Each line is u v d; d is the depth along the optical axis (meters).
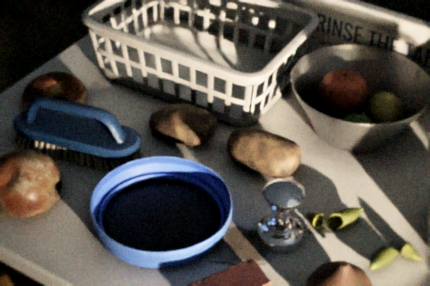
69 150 1.193
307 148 1.238
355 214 1.107
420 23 1.261
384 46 1.306
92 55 1.417
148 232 1.091
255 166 1.168
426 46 1.266
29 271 1.063
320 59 1.297
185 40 1.451
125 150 1.165
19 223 1.108
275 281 1.038
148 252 1.024
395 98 1.238
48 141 1.189
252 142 1.171
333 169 1.202
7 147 1.227
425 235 1.104
